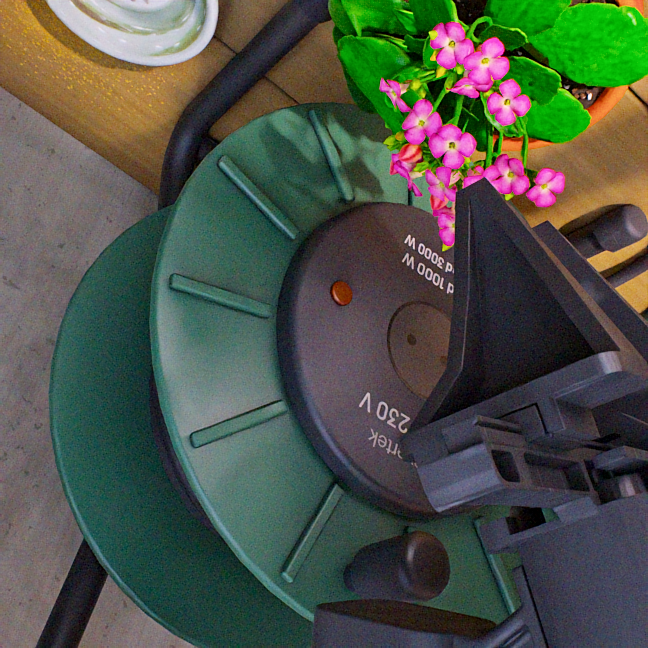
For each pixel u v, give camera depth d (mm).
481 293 278
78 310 483
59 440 459
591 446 272
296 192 439
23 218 598
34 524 552
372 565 370
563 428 230
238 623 484
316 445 402
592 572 250
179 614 467
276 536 381
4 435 555
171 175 568
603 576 248
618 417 276
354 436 402
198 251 399
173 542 476
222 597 483
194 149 573
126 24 520
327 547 393
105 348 486
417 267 451
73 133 627
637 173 528
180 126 567
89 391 474
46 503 560
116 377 485
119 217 640
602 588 248
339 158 455
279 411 394
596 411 317
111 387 481
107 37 522
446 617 311
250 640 485
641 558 246
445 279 460
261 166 431
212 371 387
